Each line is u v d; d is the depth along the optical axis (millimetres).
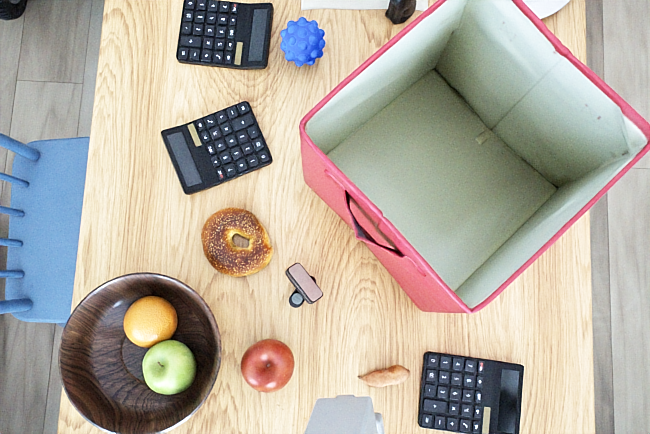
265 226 925
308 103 957
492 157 931
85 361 856
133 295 877
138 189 930
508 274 660
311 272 915
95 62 1746
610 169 715
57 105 1723
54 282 1202
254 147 936
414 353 899
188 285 908
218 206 928
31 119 1716
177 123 947
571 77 702
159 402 860
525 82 781
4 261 1652
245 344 896
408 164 907
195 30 958
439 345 902
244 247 919
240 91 958
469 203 899
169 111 950
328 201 878
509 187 911
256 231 899
